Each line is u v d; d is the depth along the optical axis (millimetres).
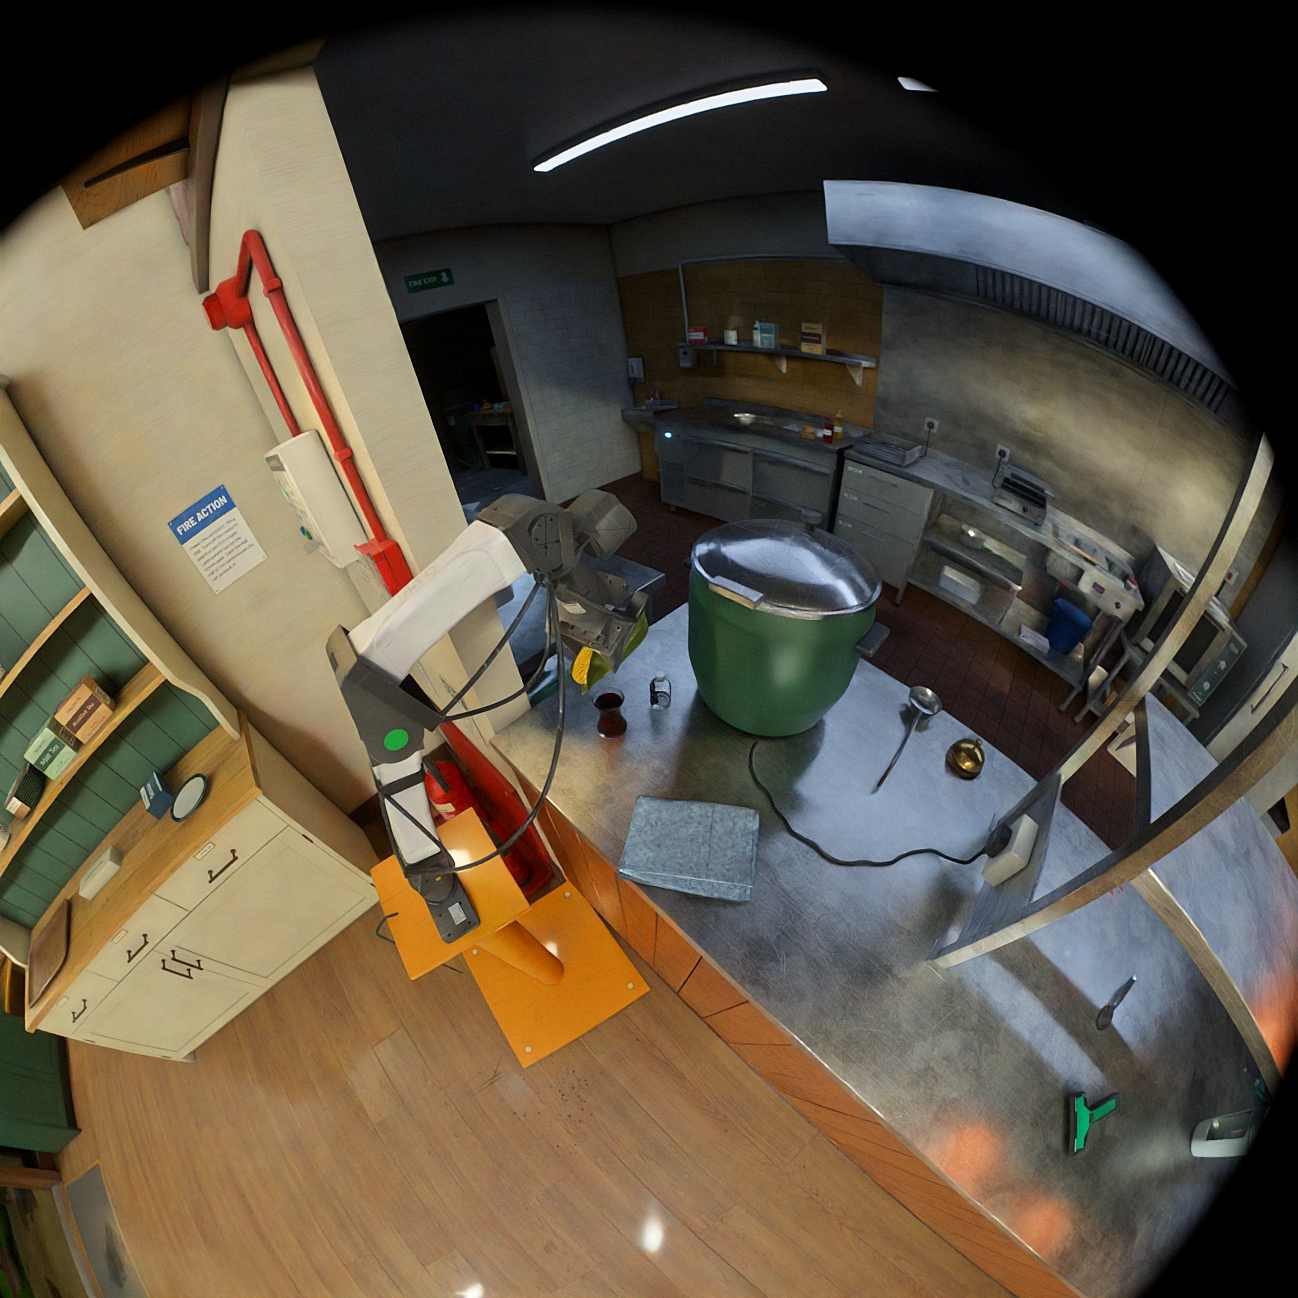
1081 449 827
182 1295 577
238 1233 876
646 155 669
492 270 1768
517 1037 1326
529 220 1497
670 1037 1252
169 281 324
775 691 634
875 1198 752
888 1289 511
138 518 705
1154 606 719
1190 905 110
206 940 1139
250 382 678
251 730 1266
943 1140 332
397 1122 1198
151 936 961
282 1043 1410
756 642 579
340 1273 817
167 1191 946
